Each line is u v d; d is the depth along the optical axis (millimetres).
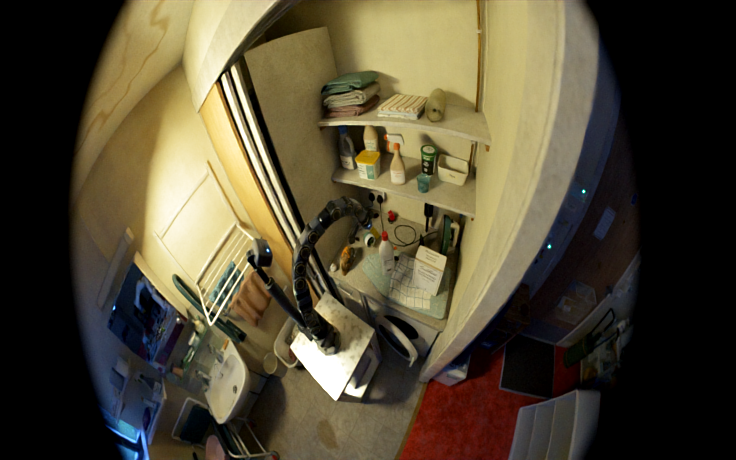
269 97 622
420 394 1324
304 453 1152
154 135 485
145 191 497
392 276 1076
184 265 819
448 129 568
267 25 321
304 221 987
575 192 381
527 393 864
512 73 232
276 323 1740
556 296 758
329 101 825
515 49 189
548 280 777
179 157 685
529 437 575
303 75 740
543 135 127
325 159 1038
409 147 1021
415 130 933
